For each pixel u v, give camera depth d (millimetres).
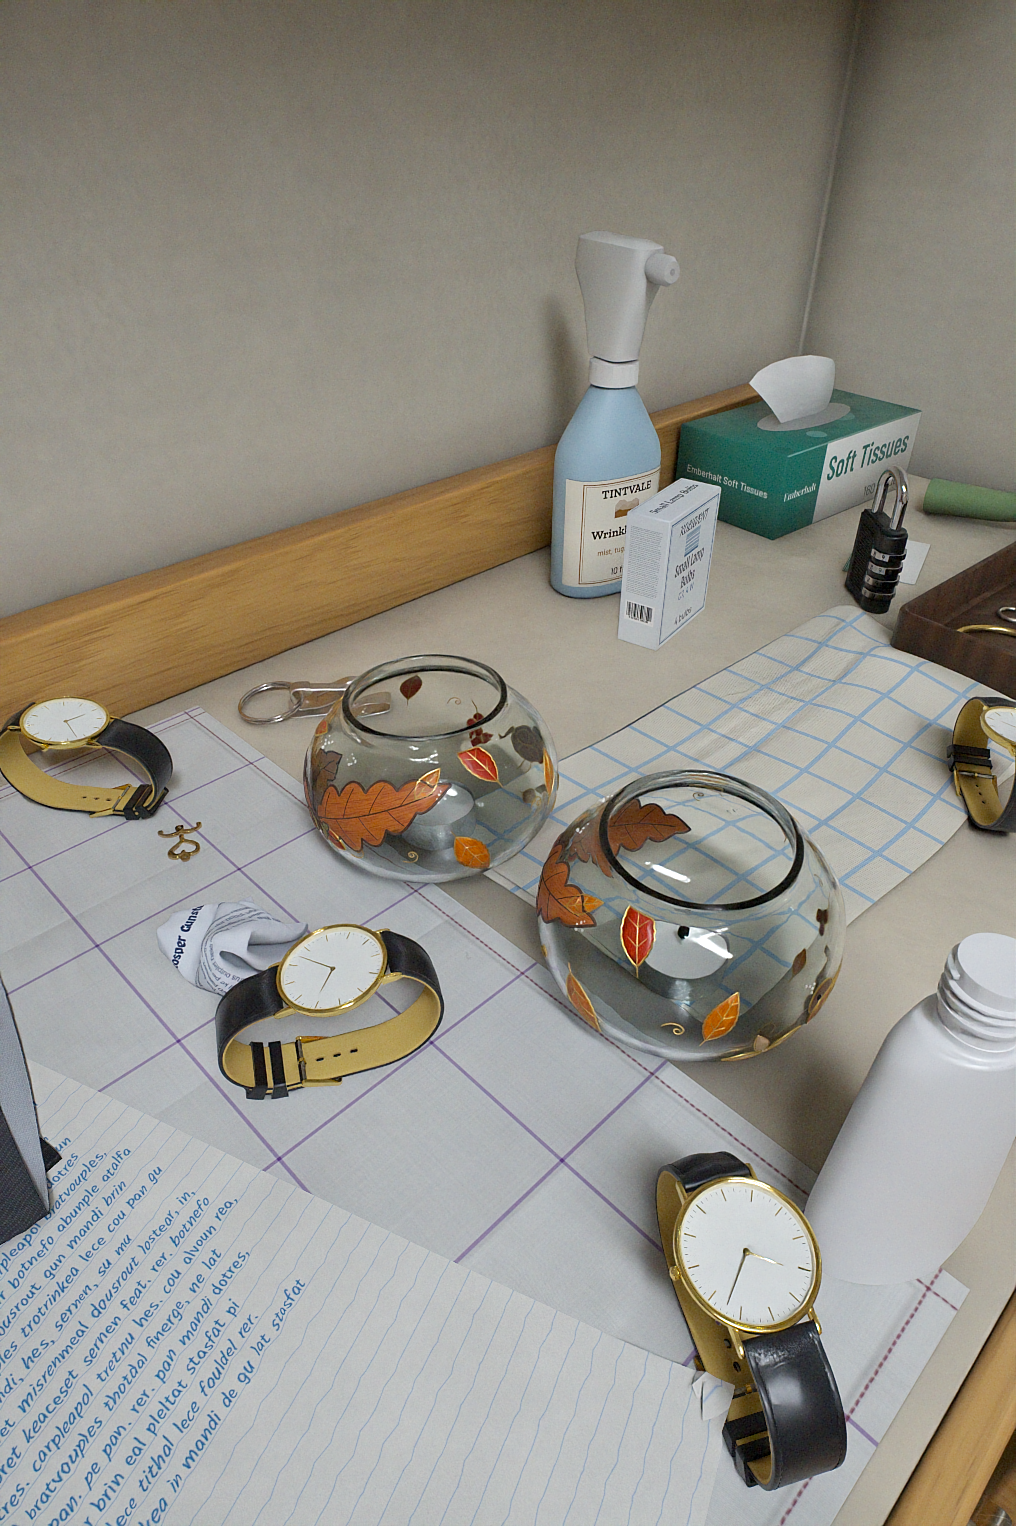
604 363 616
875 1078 256
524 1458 263
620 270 577
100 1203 320
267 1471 260
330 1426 269
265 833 477
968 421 880
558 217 671
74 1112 348
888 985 403
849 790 510
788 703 579
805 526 808
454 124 582
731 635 652
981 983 229
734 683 598
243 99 491
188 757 528
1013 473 871
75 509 518
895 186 842
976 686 582
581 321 730
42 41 421
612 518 661
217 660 589
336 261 565
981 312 835
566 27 610
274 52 492
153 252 491
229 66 479
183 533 570
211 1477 259
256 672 605
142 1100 353
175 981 399
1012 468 869
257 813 489
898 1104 251
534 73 607
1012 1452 821
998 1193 329
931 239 839
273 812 490
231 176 503
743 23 718
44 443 493
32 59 422
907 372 900
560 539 674
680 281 792
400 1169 332
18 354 467
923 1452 268
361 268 579
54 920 427
